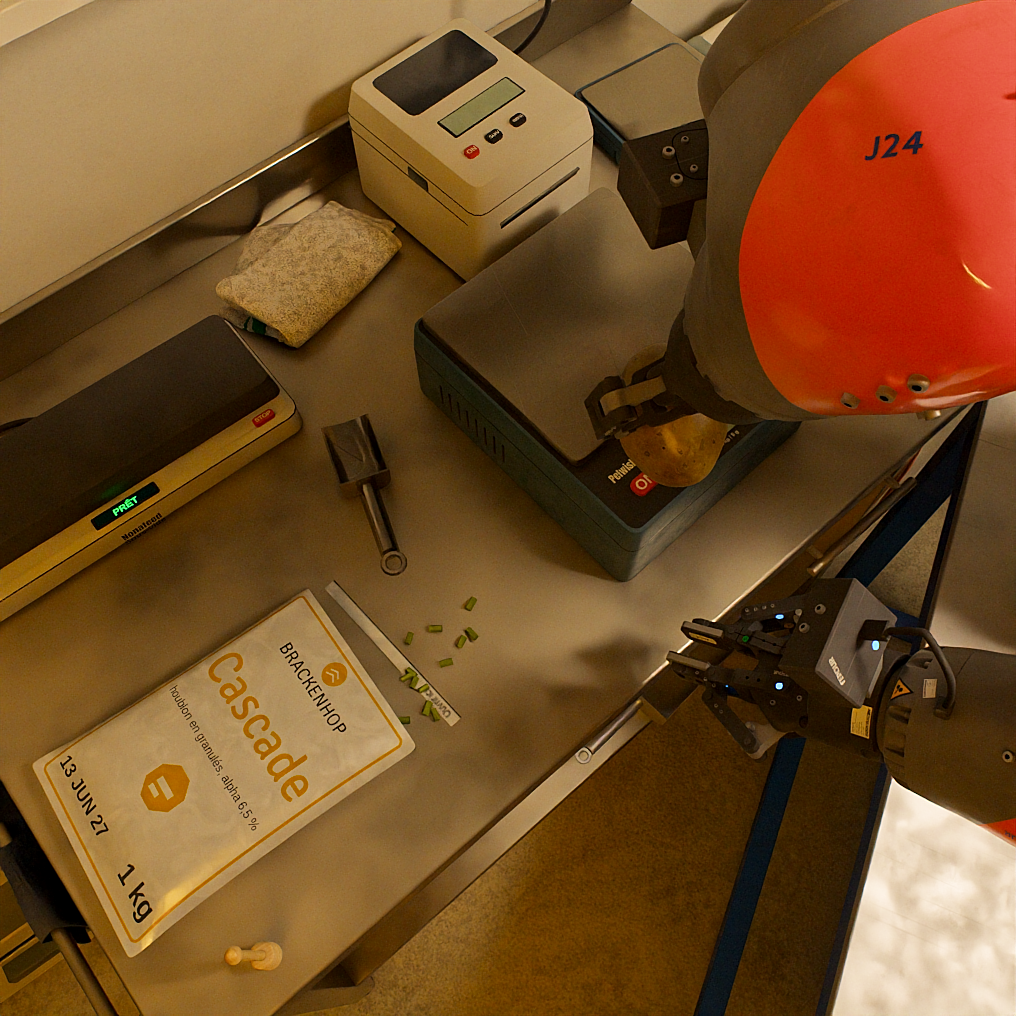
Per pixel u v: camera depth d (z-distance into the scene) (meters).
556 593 0.881
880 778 0.906
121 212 0.966
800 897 1.580
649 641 0.860
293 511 0.920
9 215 0.885
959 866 0.835
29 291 0.959
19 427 0.878
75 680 0.848
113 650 0.860
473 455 0.946
